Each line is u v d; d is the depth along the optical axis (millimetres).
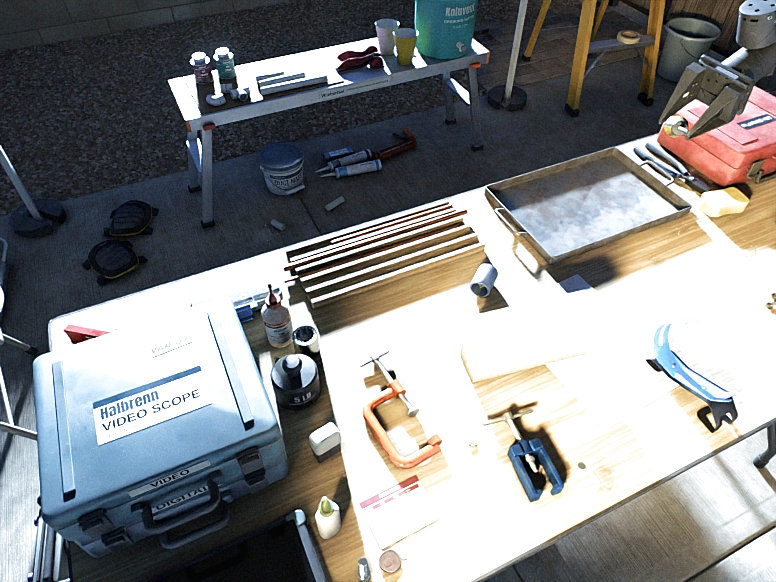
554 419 963
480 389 1003
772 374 1027
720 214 1318
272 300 990
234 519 848
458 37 2276
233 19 3817
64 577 1367
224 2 3850
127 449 742
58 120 2953
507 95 3056
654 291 1163
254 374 821
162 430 760
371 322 1105
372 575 796
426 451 906
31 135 2867
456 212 1296
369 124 2942
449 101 2840
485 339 935
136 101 3083
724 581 1472
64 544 1406
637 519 1579
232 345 856
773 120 1414
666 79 3270
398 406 979
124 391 801
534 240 1233
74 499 697
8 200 2507
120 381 812
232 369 823
